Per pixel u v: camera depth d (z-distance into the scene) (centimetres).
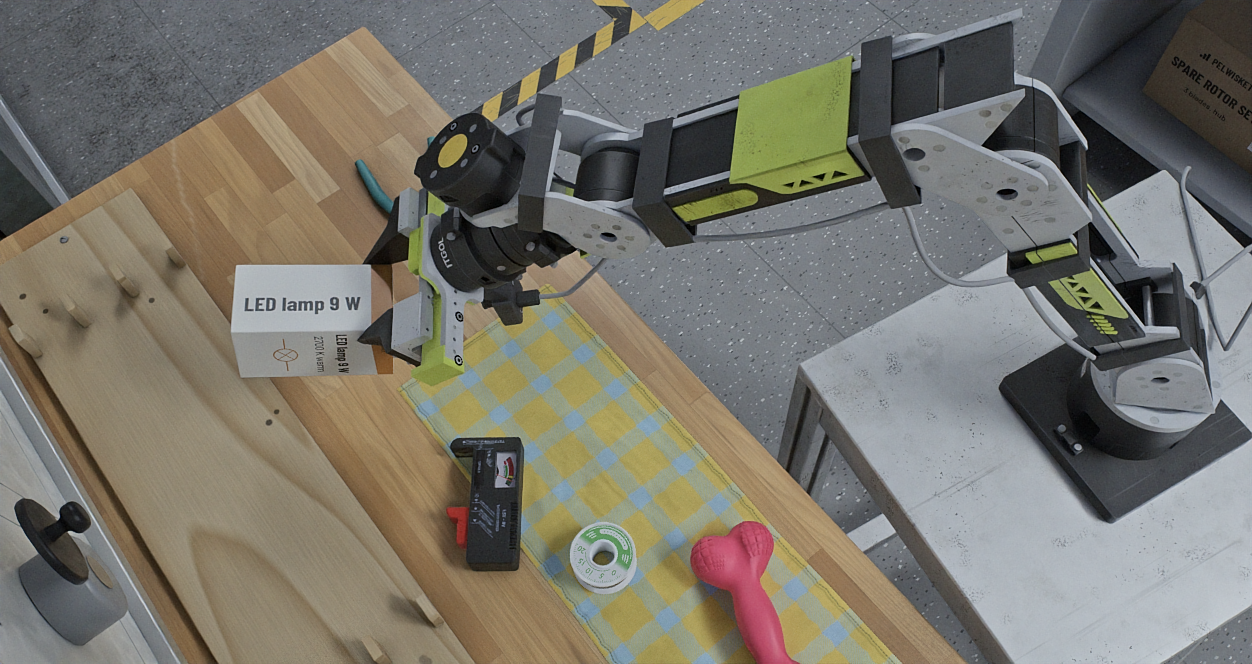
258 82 234.7
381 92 114.7
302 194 109.1
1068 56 189.7
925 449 90.5
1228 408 89.1
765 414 192.1
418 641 86.5
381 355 86.7
